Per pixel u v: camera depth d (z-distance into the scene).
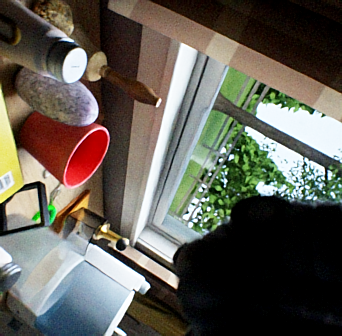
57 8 0.308
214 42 0.272
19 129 0.384
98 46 0.446
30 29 0.235
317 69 0.237
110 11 0.412
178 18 0.280
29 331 1.616
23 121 0.382
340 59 0.220
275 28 0.229
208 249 0.056
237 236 0.056
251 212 0.060
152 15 0.283
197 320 0.064
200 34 0.275
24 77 0.314
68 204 0.664
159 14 0.283
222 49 0.270
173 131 0.594
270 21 0.228
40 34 0.234
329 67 0.235
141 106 0.502
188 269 0.055
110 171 0.763
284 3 0.225
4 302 0.631
